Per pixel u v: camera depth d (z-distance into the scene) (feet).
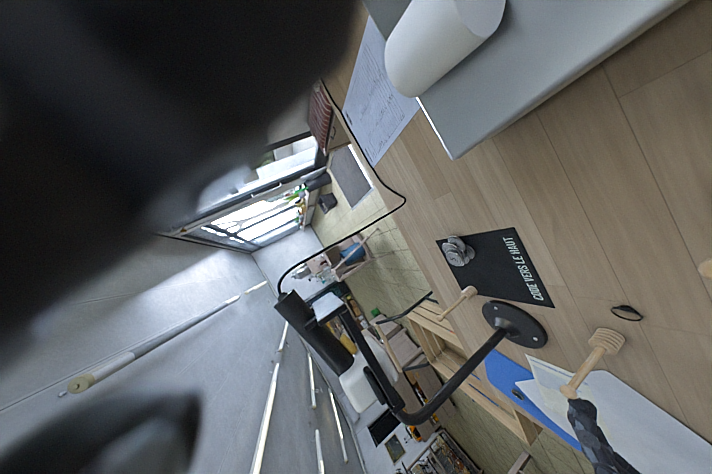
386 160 1.323
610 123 0.495
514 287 0.956
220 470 4.607
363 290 16.698
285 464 7.051
